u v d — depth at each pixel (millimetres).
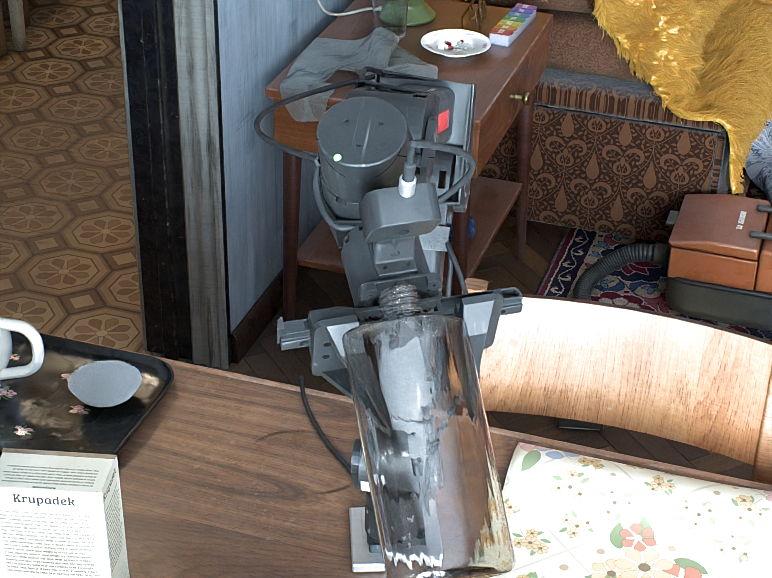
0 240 3514
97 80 4323
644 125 3332
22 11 4455
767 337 3203
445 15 3182
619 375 1719
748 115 3287
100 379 1664
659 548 1474
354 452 1395
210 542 1476
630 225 3460
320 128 1027
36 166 3846
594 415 1741
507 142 3458
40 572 1350
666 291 3213
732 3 3696
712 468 2821
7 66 4398
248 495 1539
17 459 1339
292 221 2994
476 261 3065
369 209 975
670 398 1705
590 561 1457
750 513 1497
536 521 1505
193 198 2893
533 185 3490
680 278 3151
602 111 3346
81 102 4190
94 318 3230
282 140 2898
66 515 1314
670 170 3362
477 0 3354
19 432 1618
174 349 3082
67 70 4381
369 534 1455
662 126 3323
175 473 1568
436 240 1361
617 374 1719
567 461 1558
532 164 3465
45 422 1635
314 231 3161
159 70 2771
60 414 1648
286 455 1598
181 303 3034
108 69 4393
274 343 3160
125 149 3940
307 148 2889
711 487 1532
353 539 1468
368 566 1438
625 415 1730
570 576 1438
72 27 4671
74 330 3188
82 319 3226
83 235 3541
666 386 1704
